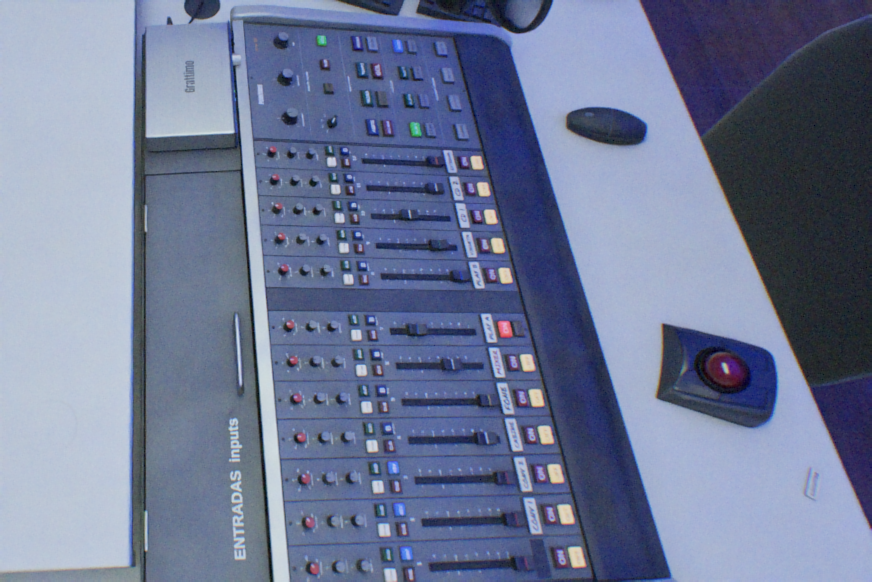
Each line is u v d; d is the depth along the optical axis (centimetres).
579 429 88.8
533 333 94.4
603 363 95.2
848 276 108.8
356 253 96.4
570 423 89.0
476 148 108.2
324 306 92.3
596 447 88.1
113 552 74.2
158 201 100.4
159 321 92.2
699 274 103.5
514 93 114.3
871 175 104.6
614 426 90.2
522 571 80.5
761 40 216.9
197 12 127.9
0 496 77.0
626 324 100.4
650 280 103.3
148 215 99.4
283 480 81.4
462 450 86.0
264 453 82.6
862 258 106.5
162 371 89.1
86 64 104.2
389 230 99.1
